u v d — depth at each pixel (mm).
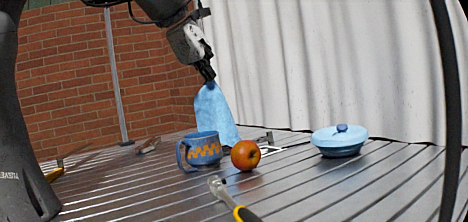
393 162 595
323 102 959
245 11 1215
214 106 882
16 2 545
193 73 2109
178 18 781
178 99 2448
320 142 694
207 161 754
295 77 1049
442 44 194
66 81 2203
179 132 1415
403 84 691
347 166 630
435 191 415
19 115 534
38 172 565
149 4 747
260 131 1161
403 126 712
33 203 526
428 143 782
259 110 1262
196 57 824
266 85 1176
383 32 727
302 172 645
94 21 2280
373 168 587
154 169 844
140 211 556
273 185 599
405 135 709
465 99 554
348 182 545
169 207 561
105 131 2364
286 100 1125
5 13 487
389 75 738
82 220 531
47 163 1102
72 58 2216
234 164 698
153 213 540
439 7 187
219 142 784
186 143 750
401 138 725
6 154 487
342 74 867
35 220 497
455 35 546
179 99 2429
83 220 531
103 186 736
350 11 789
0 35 453
